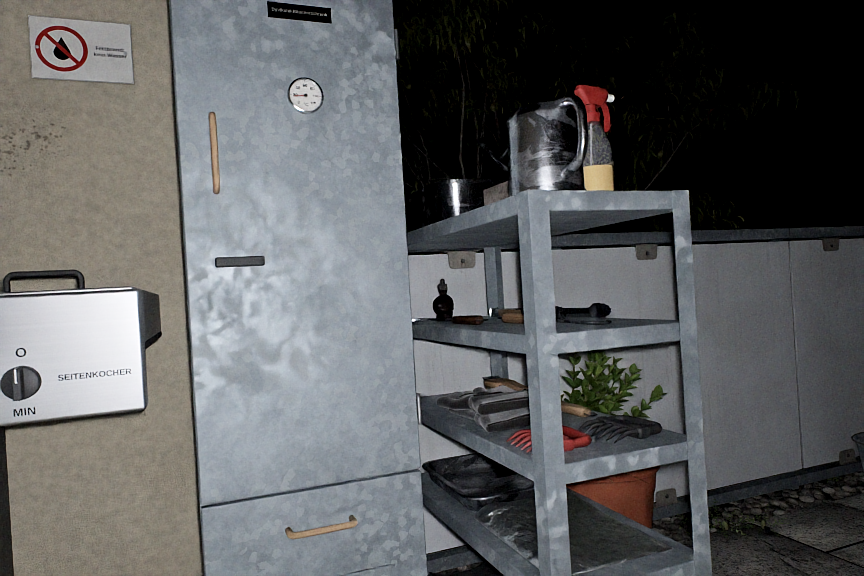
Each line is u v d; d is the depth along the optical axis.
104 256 1.493
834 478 2.447
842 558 1.787
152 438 1.523
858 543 1.891
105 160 1.499
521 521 1.162
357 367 1.181
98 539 1.476
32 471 1.430
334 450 1.161
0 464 1.283
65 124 1.470
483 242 1.494
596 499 1.509
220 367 1.091
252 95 1.121
